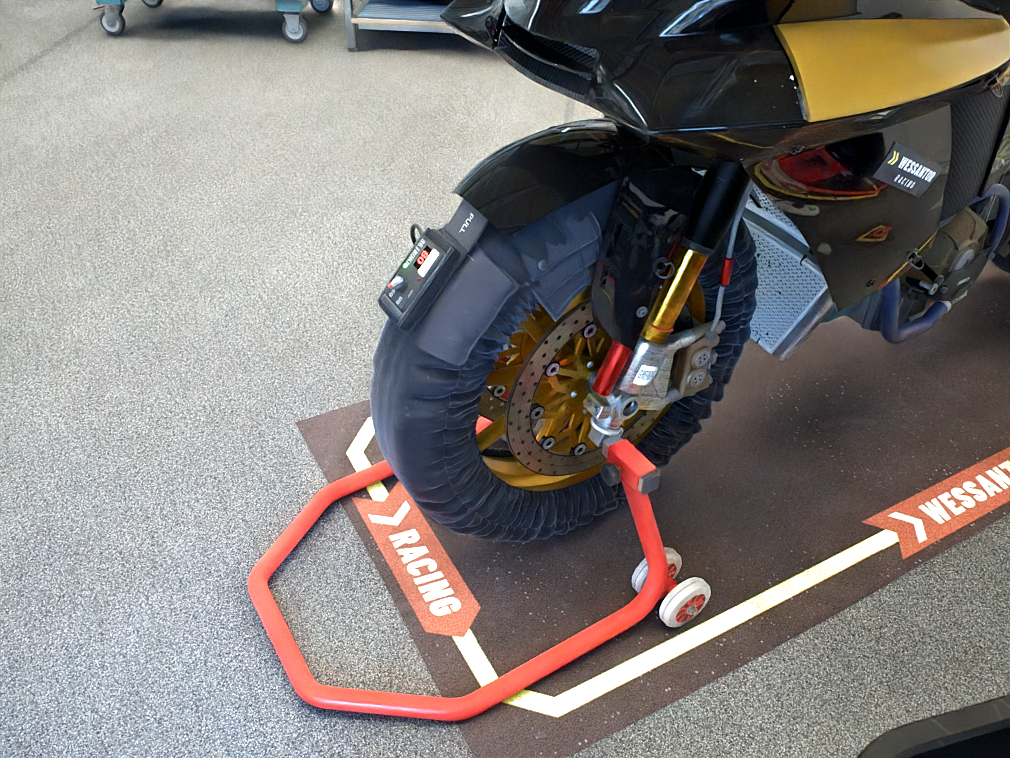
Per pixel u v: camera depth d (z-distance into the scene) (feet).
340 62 10.319
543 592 4.401
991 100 3.333
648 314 3.554
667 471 5.082
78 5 12.076
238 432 5.299
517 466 4.373
